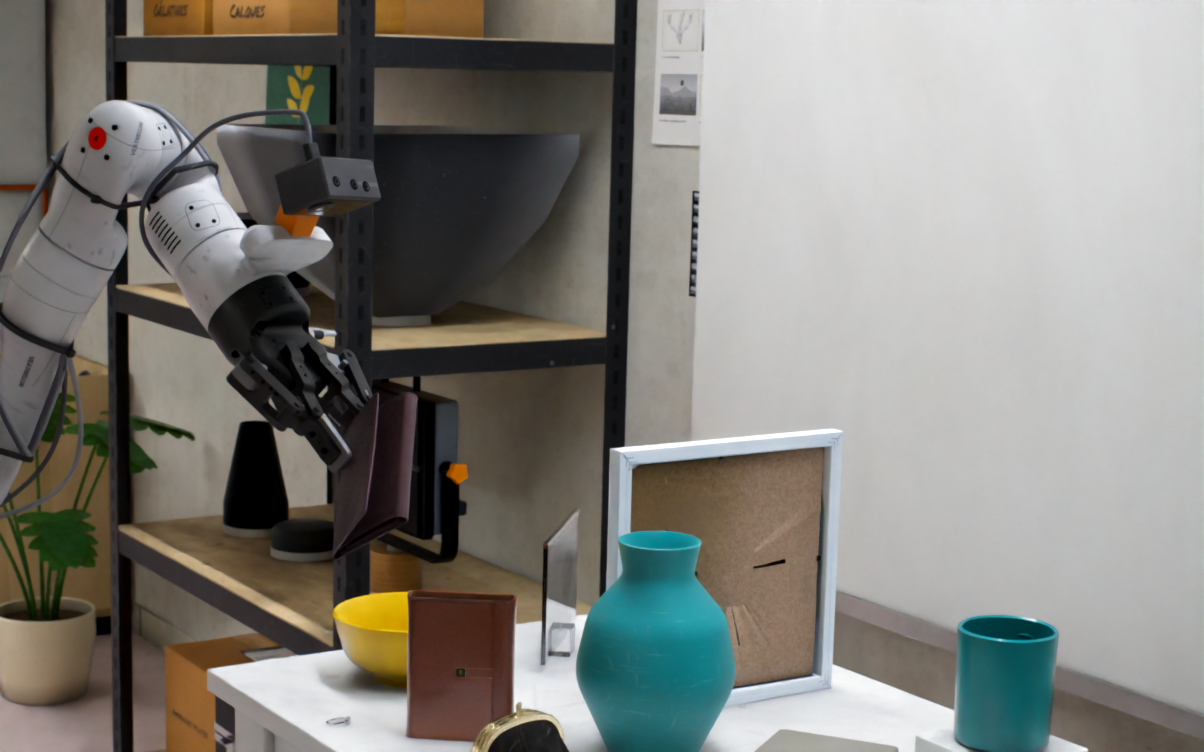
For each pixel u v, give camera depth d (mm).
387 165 2848
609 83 3026
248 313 1549
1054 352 2145
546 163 2990
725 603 1919
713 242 2628
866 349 2393
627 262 3004
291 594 3148
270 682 1963
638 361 3008
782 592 1955
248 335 1546
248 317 1548
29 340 1639
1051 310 2145
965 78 2229
